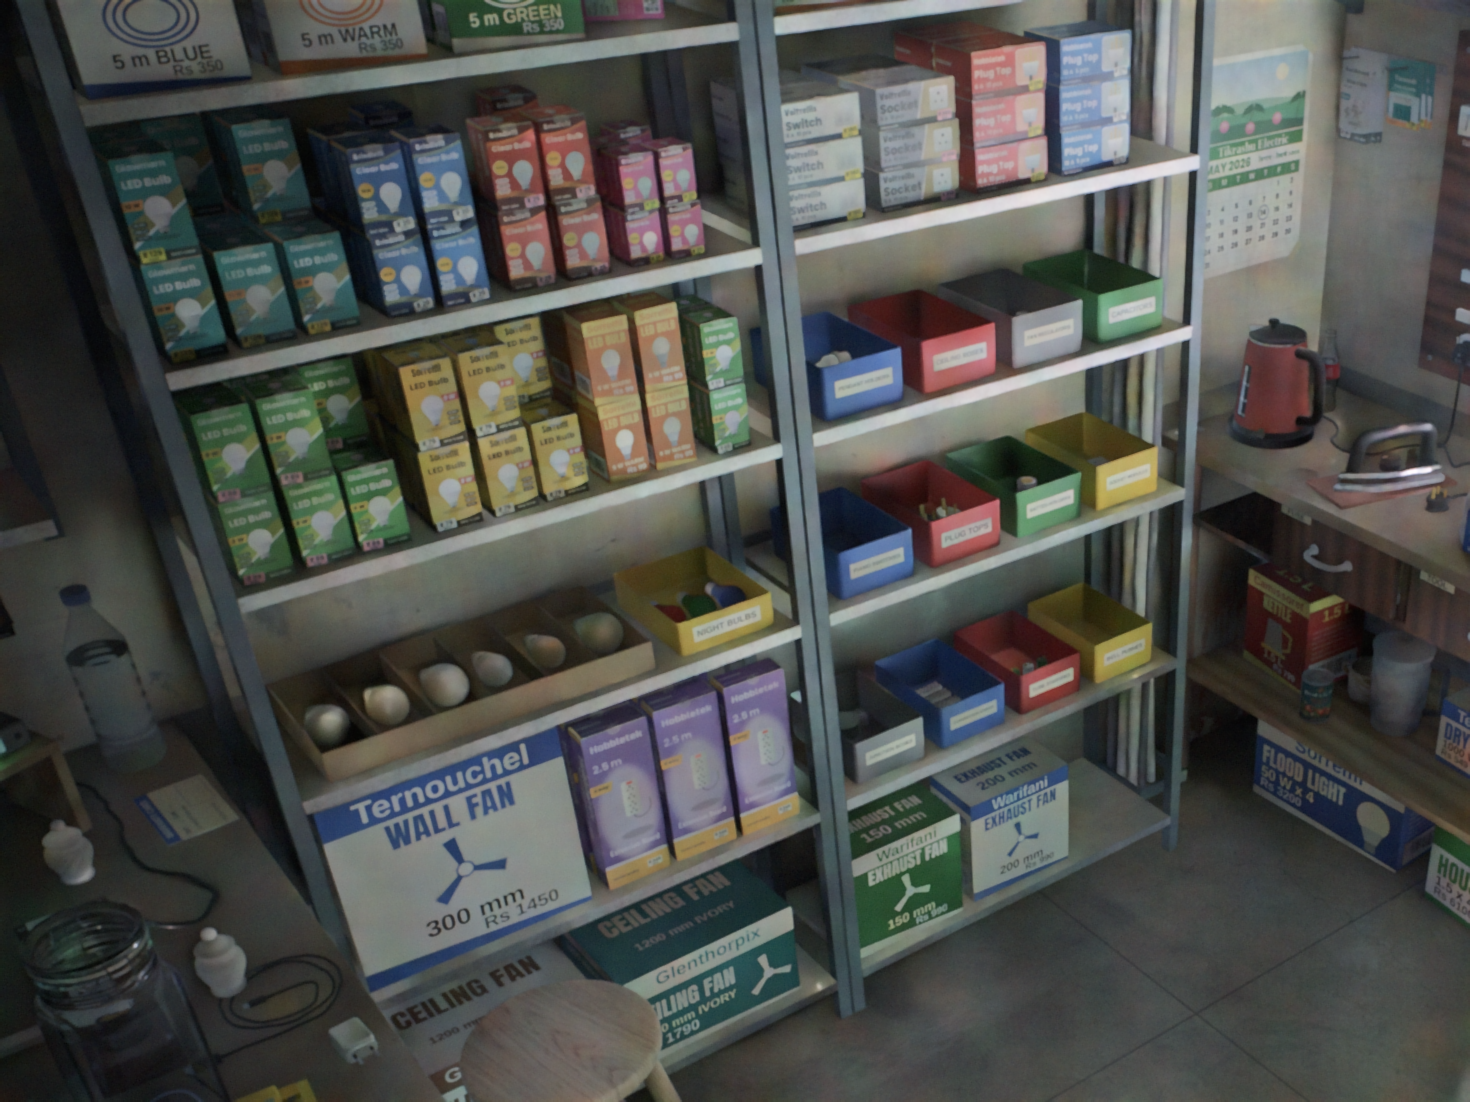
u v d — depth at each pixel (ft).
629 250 7.470
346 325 6.814
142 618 7.673
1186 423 10.194
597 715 8.666
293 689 8.139
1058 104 8.681
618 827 8.848
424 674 8.129
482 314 7.068
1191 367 9.998
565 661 8.557
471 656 8.583
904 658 10.615
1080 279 10.171
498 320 7.527
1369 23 10.778
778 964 10.093
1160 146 9.444
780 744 9.296
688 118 8.215
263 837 8.439
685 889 10.063
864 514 9.598
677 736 8.836
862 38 8.728
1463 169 10.549
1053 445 10.237
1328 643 11.923
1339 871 11.909
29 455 7.002
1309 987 10.883
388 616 8.443
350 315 6.807
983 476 9.845
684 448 8.088
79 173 5.915
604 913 8.927
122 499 7.393
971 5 7.934
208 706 8.051
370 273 6.874
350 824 7.818
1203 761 13.041
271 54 6.259
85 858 6.864
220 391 6.788
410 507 7.657
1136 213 10.103
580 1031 8.353
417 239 6.858
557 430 7.610
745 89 7.392
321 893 7.790
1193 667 12.318
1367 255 11.492
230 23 6.070
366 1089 5.977
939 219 8.353
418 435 7.211
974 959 11.058
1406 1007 10.739
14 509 6.714
